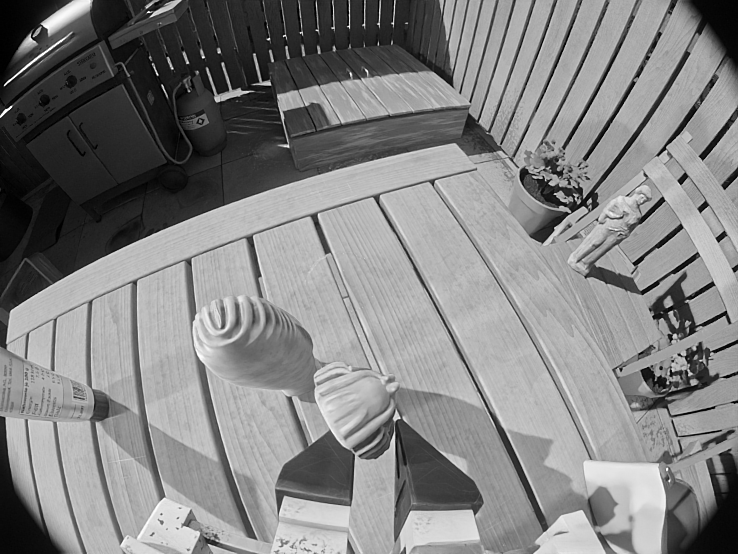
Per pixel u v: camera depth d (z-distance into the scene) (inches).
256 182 52.66
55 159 31.40
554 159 38.02
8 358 3.95
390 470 7.58
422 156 14.05
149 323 9.44
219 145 56.19
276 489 2.97
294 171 54.11
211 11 47.30
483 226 11.99
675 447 28.50
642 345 19.67
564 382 8.82
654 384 27.84
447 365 9.18
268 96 69.47
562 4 27.48
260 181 52.79
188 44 51.84
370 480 7.42
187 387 8.44
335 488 3.13
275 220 11.85
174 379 8.53
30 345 8.24
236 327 3.76
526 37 37.55
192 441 7.59
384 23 66.71
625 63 24.17
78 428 7.03
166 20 26.79
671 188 16.05
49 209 50.61
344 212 12.11
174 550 2.11
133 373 8.46
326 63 61.23
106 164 39.08
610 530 5.13
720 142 16.23
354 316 40.41
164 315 9.63
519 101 47.47
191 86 46.64
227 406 8.27
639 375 27.65
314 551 2.42
